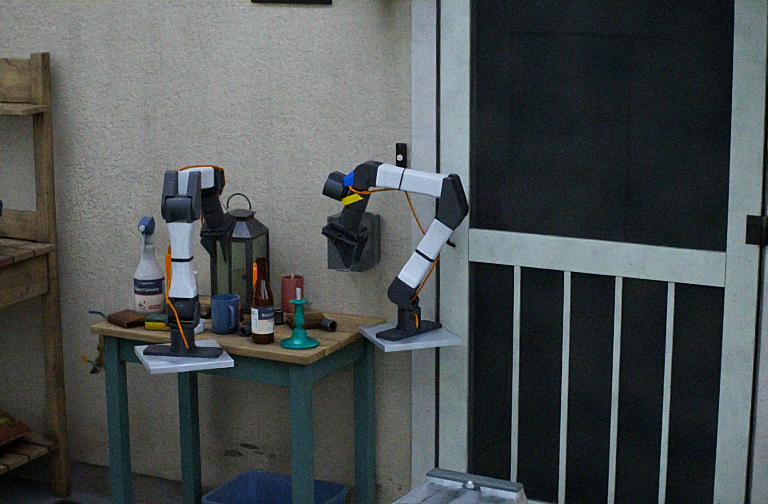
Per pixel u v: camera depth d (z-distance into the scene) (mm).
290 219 4590
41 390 5156
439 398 4447
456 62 4227
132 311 4446
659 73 3990
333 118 4462
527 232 4241
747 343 4005
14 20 4917
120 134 4809
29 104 4836
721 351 4054
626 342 4171
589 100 4089
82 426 5104
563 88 4246
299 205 4567
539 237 4214
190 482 4823
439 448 4478
